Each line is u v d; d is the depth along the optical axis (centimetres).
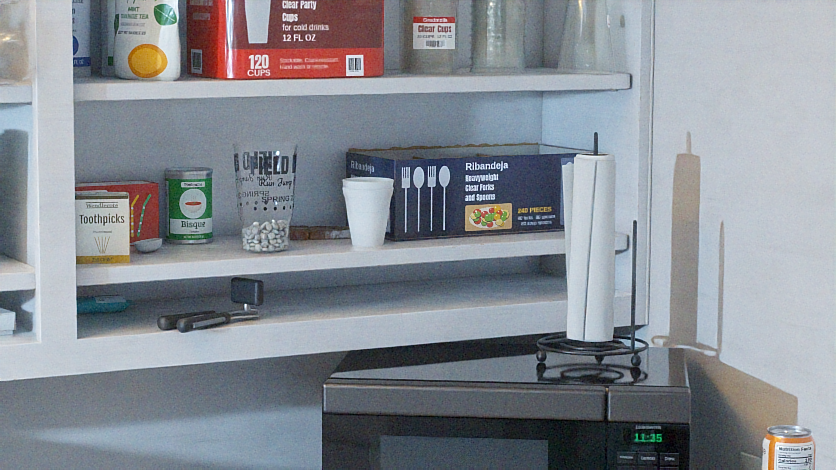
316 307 314.5
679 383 290.0
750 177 304.9
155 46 291.9
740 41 305.4
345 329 304.9
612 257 304.8
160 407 325.3
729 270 310.7
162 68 291.9
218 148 324.4
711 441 317.1
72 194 282.5
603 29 334.0
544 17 350.0
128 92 287.0
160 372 324.6
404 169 318.1
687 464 285.2
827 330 290.9
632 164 328.0
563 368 300.9
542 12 350.0
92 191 307.3
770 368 303.0
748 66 304.0
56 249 282.3
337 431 289.8
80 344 285.4
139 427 324.0
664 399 284.1
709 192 314.2
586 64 339.1
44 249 281.5
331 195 334.8
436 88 310.1
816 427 294.2
